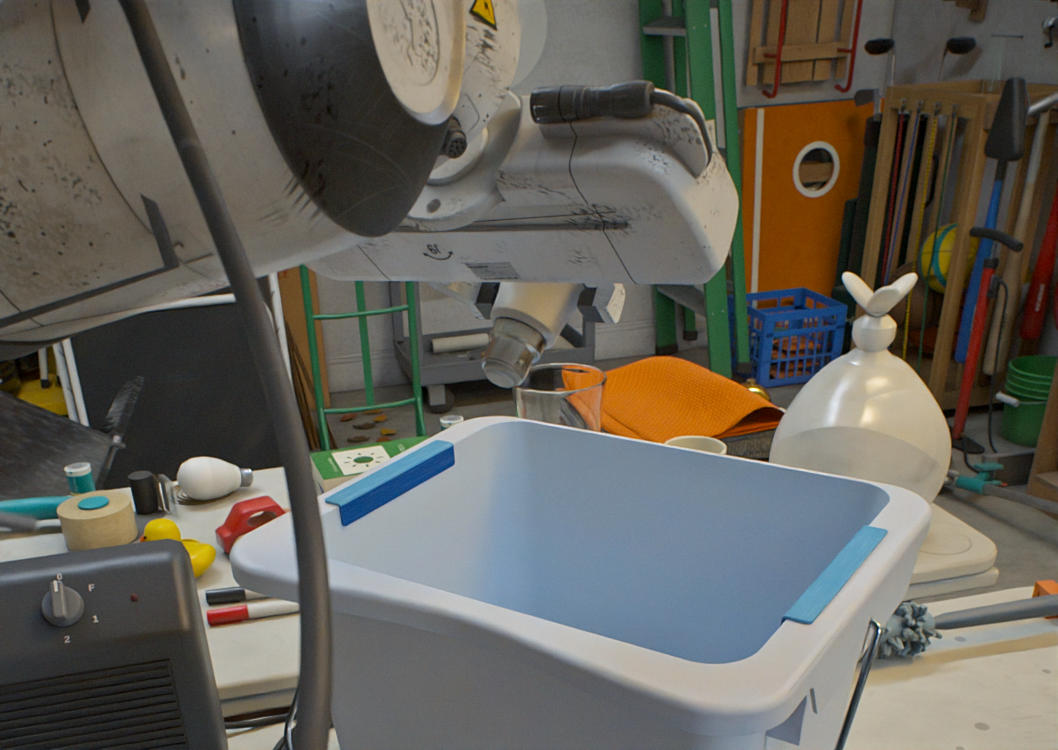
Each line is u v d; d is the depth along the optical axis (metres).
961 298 3.922
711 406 1.502
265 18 0.237
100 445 2.098
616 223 0.419
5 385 3.250
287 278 3.947
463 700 0.598
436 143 0.283
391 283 4.143
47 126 0.260
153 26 0.227
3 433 1.925
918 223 3.935
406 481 0.708
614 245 0.428
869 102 4.005
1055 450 3.102
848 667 0.547
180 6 0.238
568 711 0.554
